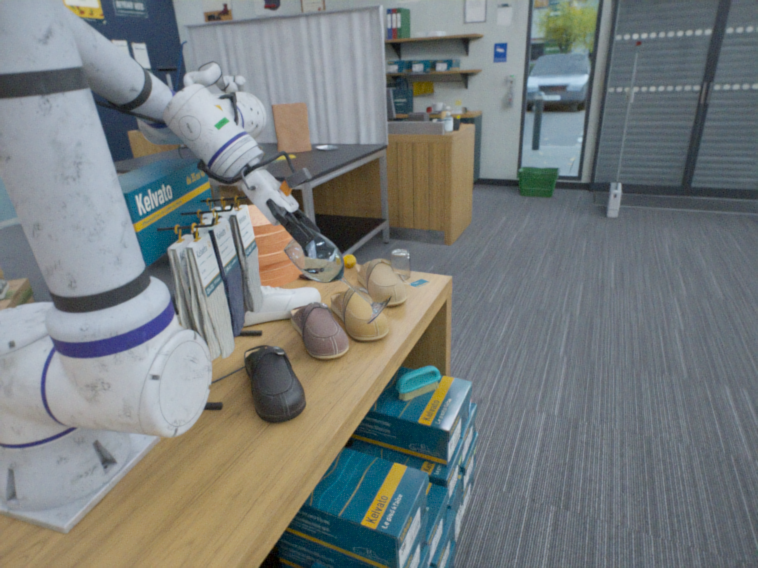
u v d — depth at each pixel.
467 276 3.541
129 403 0.650
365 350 1.182
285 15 3.841
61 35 0.515
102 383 0.641
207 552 0.701
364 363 1.130
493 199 5.484
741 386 2.243
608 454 1.897
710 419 2.052
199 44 4.272
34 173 0.532
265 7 6.422
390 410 1.423
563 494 1.733
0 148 0.521
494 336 2.751
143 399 0.645
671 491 1.724
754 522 1.596
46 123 0.518
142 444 0.892
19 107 0.502
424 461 1.417
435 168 3.948
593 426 2.045
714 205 4.868
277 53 4.024
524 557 1.521
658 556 1.503
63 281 0.593
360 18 3.660
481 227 4.575
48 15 0.499
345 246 3.563
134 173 0.967
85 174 0.559
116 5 6.191
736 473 1.784
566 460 1.879
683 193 5.228
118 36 6.273
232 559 0.689
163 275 3.829
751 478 1.760
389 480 1.066
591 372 2.395
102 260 0.598
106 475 0.811
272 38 3.986
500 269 3.632
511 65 5.490
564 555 1.521
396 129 3.962
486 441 1.993
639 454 1.890
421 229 4.220
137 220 0.831
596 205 5.075
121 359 0.634
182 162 1.064
